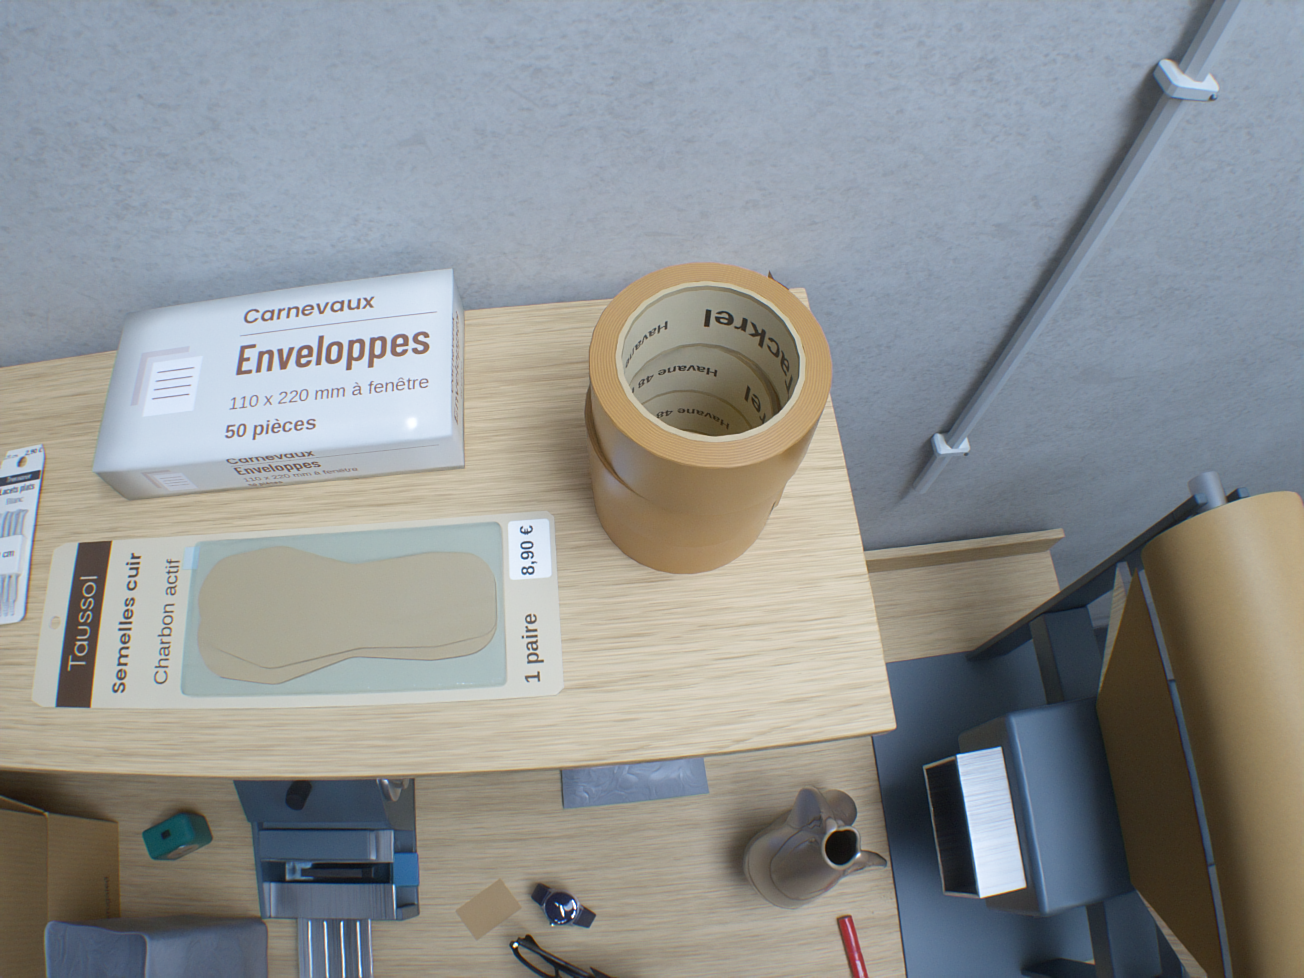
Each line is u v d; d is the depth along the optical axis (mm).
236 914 877
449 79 379
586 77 389
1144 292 596
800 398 337
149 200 415
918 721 1008
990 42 381
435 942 880
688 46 377
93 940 679
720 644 435
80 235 428
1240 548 513
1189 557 543
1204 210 506
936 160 459
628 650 433
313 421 440
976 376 697
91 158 379
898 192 483
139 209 420
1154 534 631
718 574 453
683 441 327
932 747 992
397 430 438
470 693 418
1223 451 924
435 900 903
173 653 420
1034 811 684
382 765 401
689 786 960
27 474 461
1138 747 649
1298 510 519
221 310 474
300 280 499
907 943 881
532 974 867
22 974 636
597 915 902
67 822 806
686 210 485
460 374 492
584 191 462
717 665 430
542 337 521
